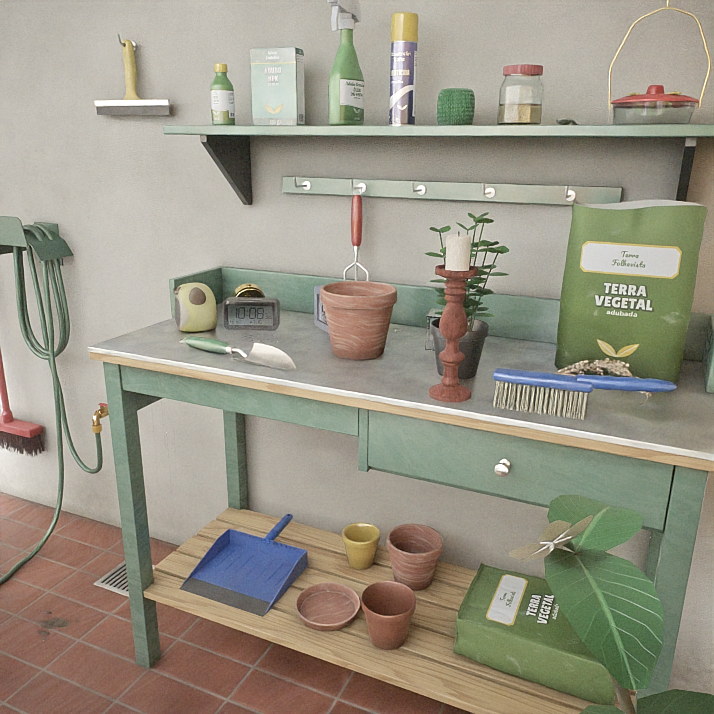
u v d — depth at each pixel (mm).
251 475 2015
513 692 1352
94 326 2114
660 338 1213
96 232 2002
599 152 1375
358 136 1491
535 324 1508
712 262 1345
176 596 1625
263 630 1515
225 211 1792
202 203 1815
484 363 1365
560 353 1303
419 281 1617
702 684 1603
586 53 1336
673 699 151
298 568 1694
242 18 1619
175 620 1885
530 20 1361
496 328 1548
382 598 1524
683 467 1019
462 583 1683
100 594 1991
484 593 1487
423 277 1610
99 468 2165
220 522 1940
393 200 1587
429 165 1528
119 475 1556
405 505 1814
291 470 1945
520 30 1373
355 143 1587
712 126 1102
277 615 1563
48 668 1714
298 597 1587
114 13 1764
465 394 1169
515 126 1228
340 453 1856
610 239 1204
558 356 1309
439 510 1773
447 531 1781
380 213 1610
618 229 1193
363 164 1593
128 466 1535
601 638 131
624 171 1366
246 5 1605
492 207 1495
